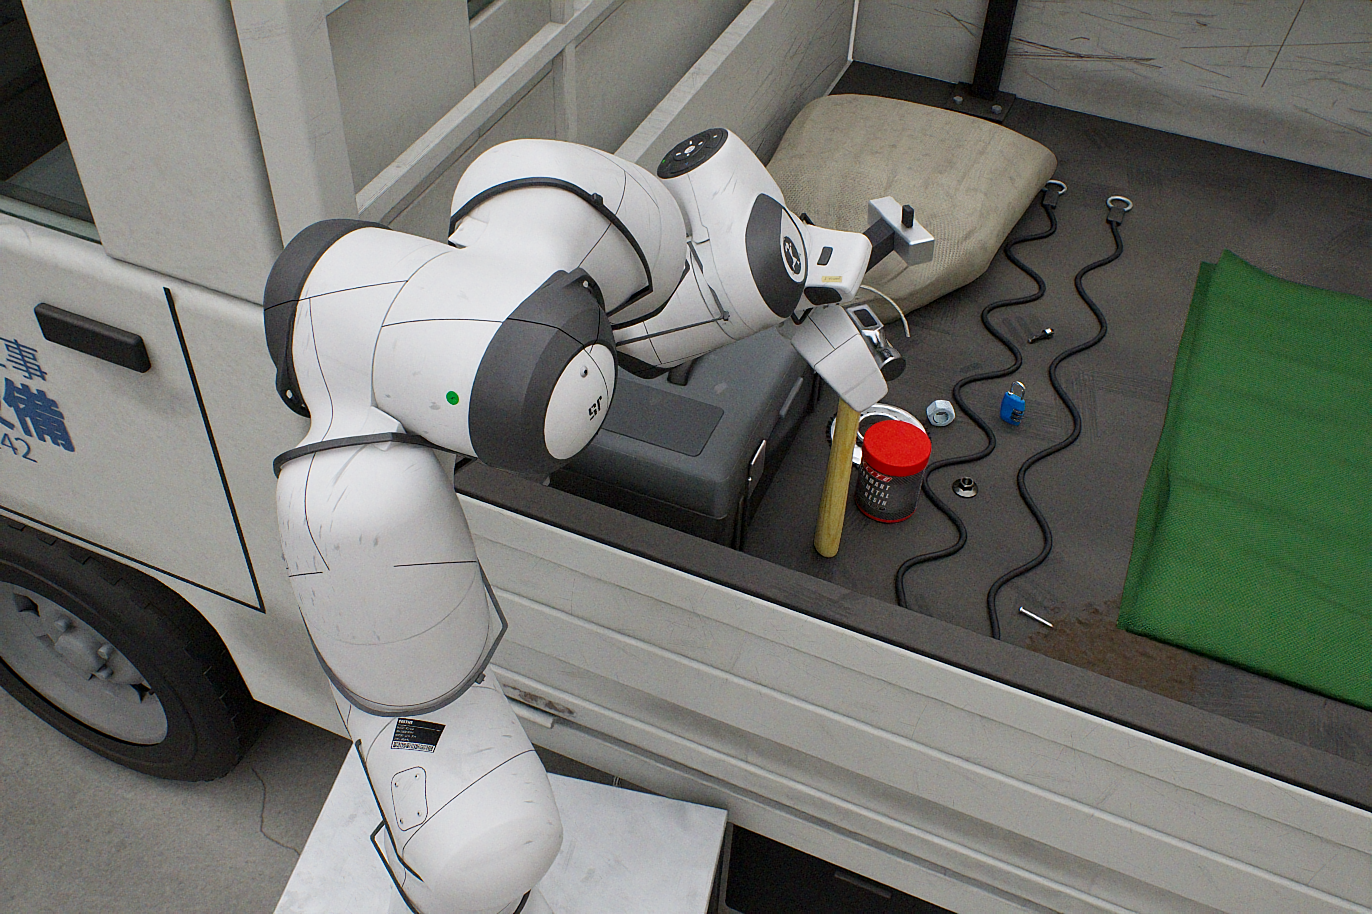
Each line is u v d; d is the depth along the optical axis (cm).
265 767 201.4
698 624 113.2
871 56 231.0
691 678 117.7
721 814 128.3
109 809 195.5
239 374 118.0
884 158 182.3
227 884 187.6
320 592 74.4
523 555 117.2
